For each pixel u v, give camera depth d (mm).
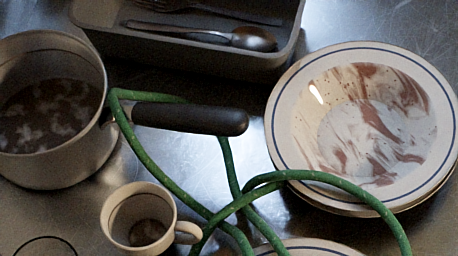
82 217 1045
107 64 1131
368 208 971
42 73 1109
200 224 1034
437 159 993
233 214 1037
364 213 985
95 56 1032
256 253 959
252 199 998
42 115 1101
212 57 1063
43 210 1052
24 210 1053
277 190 1047
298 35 1134
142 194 1005
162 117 975
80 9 1085
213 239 1025
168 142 1081
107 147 1054
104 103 1004
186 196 1023
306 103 1041
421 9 1141
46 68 1102
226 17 1149
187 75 1118
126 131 990
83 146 1010
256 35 1130
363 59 1051
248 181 1010
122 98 1060
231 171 1046
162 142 1081
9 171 1027
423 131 1023
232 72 1087
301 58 1120
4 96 1103
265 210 1037
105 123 1012
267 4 1141
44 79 1118
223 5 1154
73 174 1038
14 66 1080
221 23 1145
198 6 1145
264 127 1017
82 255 1026
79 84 1117
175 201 1048
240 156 1068
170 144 1079
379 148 1036
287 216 1032
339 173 1021
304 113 1039
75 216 1046
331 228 1024
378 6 1146
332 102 1059
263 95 1101
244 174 1058
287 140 1011
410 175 987
